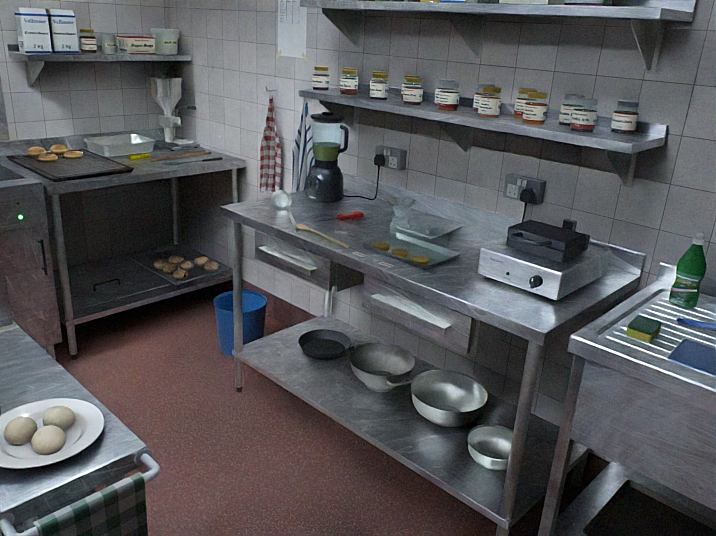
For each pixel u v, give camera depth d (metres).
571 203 2.238
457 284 1.956
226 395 2.922
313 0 2.535
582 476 2.399
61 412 1.166
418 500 2.339
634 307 1.864
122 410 2.772
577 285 1.920
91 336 3.384
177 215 4.097
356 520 2.229
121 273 3.609
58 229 2.899
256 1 3.171
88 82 3.518
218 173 3.760
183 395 2.905
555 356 2.426
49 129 3.442
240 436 2.642
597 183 2.155
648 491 2.131
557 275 1.821
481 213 2.494
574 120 1.931
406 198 2.676
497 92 2.124
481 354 2.677
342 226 2.453
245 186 3.598
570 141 1.917
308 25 2.953
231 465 2.469
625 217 2.115
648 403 1.563
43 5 3.244
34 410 1.210
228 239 3.847
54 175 2.872
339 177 2.740
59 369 1.382
